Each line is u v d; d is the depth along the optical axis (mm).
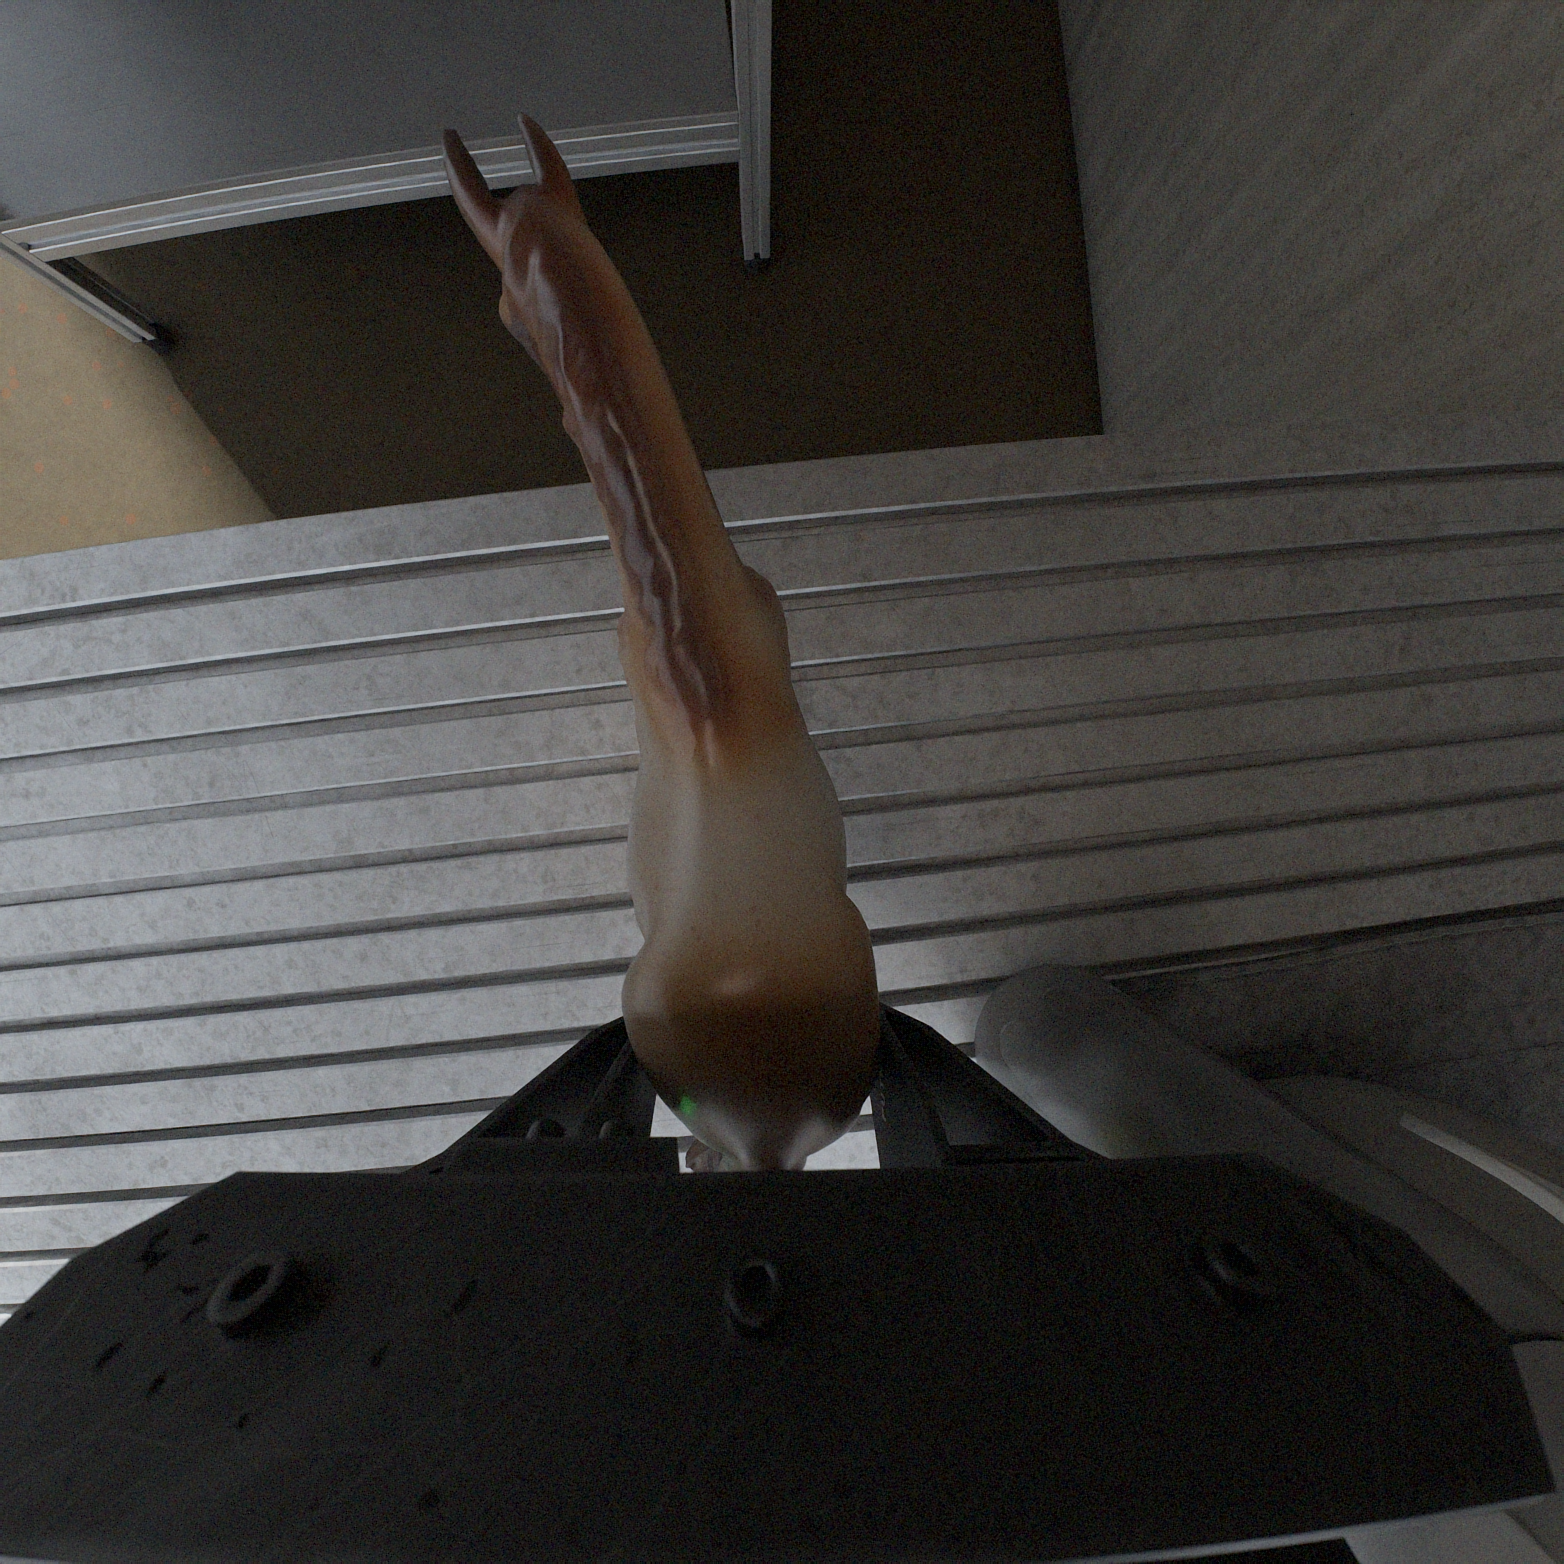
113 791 243
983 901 260
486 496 235
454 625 240
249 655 240
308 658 251
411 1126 263
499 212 67
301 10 629
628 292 68
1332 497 246
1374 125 485
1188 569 259
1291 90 550
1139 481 242
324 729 255
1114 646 262
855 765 252
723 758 85
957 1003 265
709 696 82
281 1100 260
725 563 83
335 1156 264
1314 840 262
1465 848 265
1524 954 268
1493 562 251
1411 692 256
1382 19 459
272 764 244
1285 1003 266
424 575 249
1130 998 230
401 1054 265
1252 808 259
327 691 241
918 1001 265
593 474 71
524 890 253
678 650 78
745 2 552
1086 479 242
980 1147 74
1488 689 257
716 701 82
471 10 636
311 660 251
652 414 69
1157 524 245
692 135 679
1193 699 265
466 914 266
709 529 79
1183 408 769
